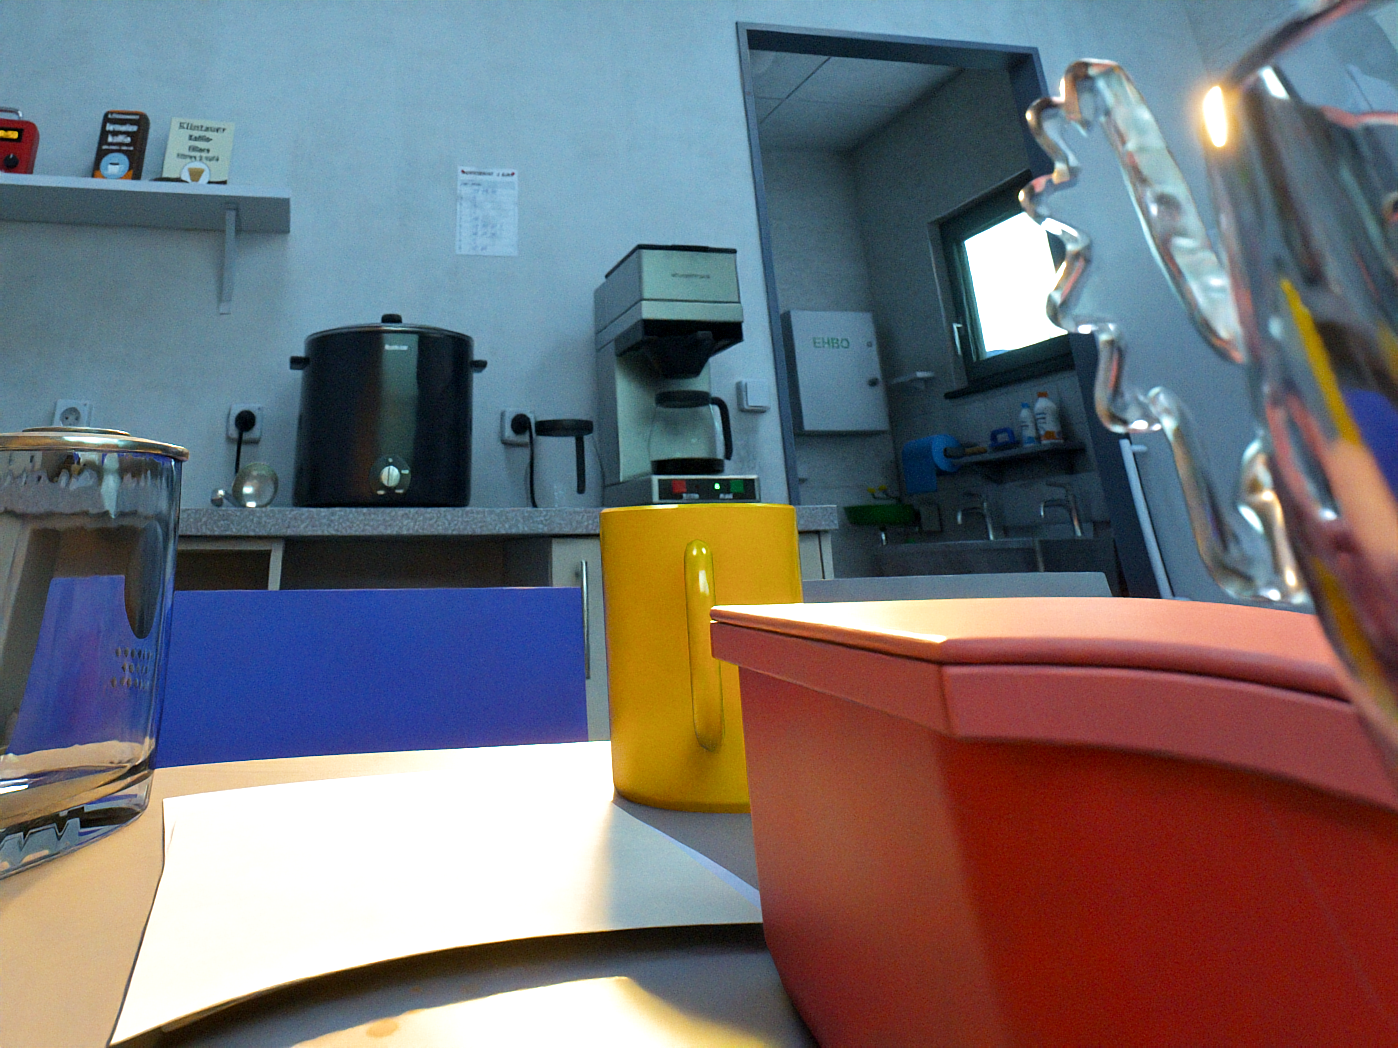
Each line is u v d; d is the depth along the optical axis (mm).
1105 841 147
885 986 179
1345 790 152
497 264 2443
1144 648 155
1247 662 156
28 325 2180
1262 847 150
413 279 2388
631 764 379
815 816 205
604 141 2643
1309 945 147
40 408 2114
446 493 1850
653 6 2858
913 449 4210
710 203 2626
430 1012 226
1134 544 2500
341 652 793
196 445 2144
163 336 2226
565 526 1746
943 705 151
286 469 2158
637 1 2855
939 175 4511
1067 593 934
